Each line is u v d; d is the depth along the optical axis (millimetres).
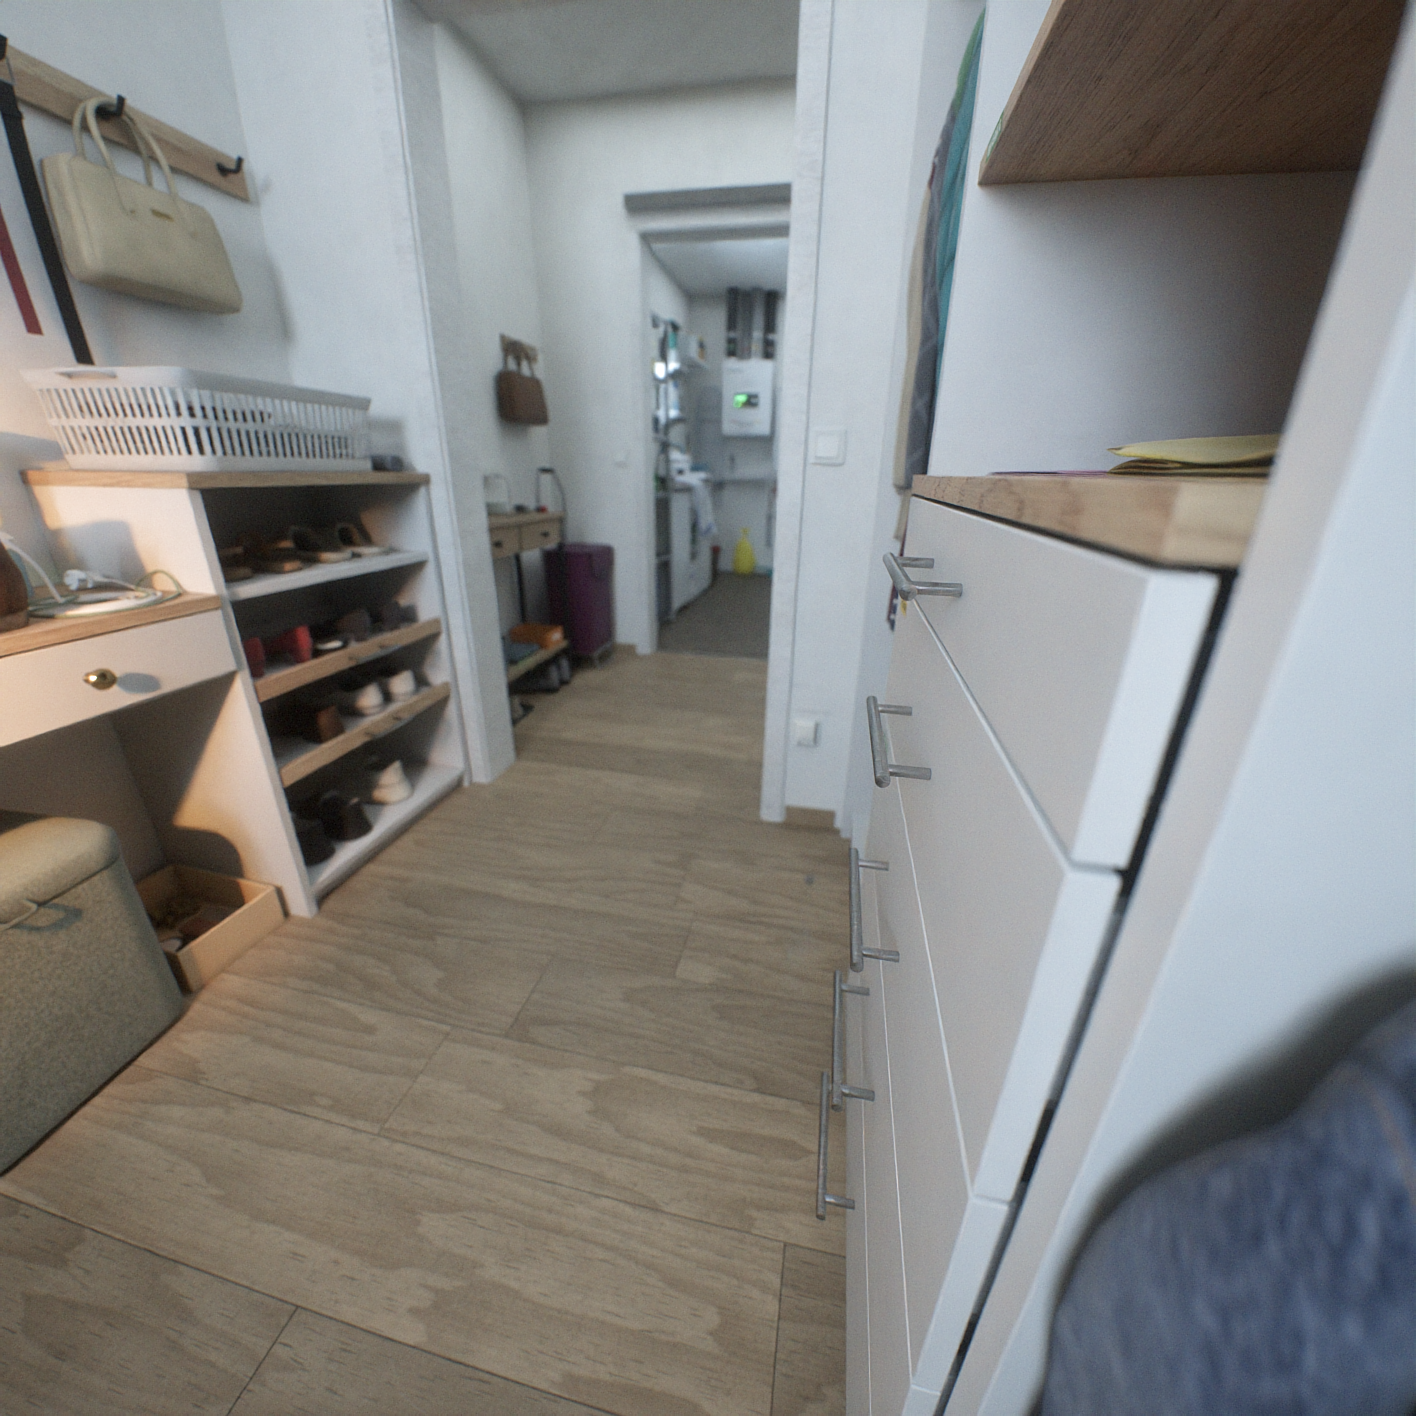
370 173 1322
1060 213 594
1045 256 608
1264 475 275
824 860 1522
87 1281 687
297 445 1212
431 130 1353
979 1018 272
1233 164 537
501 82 2274
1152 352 618
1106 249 596
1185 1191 157
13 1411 581
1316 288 572
